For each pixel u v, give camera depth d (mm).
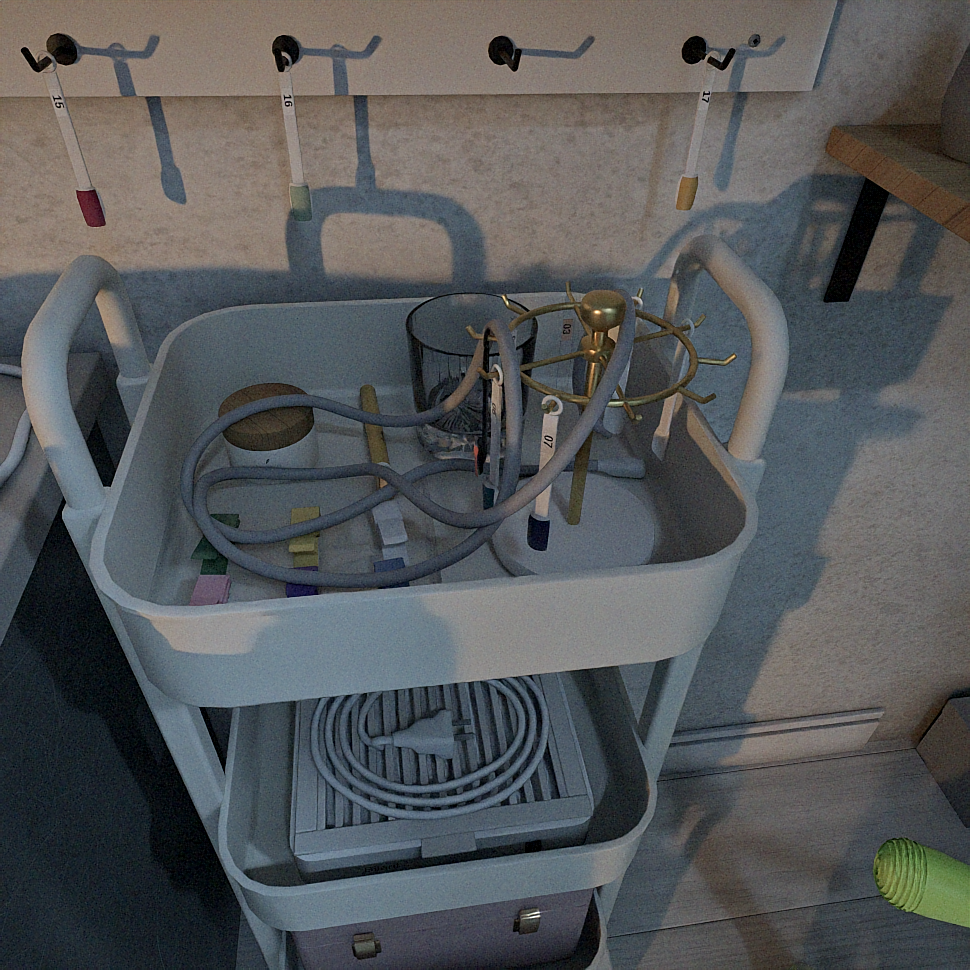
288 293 560
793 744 1115
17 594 413
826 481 777
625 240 572
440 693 660
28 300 535
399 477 436
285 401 484
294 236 533
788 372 677
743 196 563
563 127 512
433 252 556
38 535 443
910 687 1079
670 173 544
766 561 847
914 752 1160
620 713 640
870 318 652
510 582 337
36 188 489
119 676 607
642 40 474
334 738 630
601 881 580
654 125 520
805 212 579
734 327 637
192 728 492
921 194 458
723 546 416
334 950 687
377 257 552
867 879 1014
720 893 995
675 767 1108
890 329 663
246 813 610
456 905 567
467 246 557
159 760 690
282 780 647
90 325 554
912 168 468
